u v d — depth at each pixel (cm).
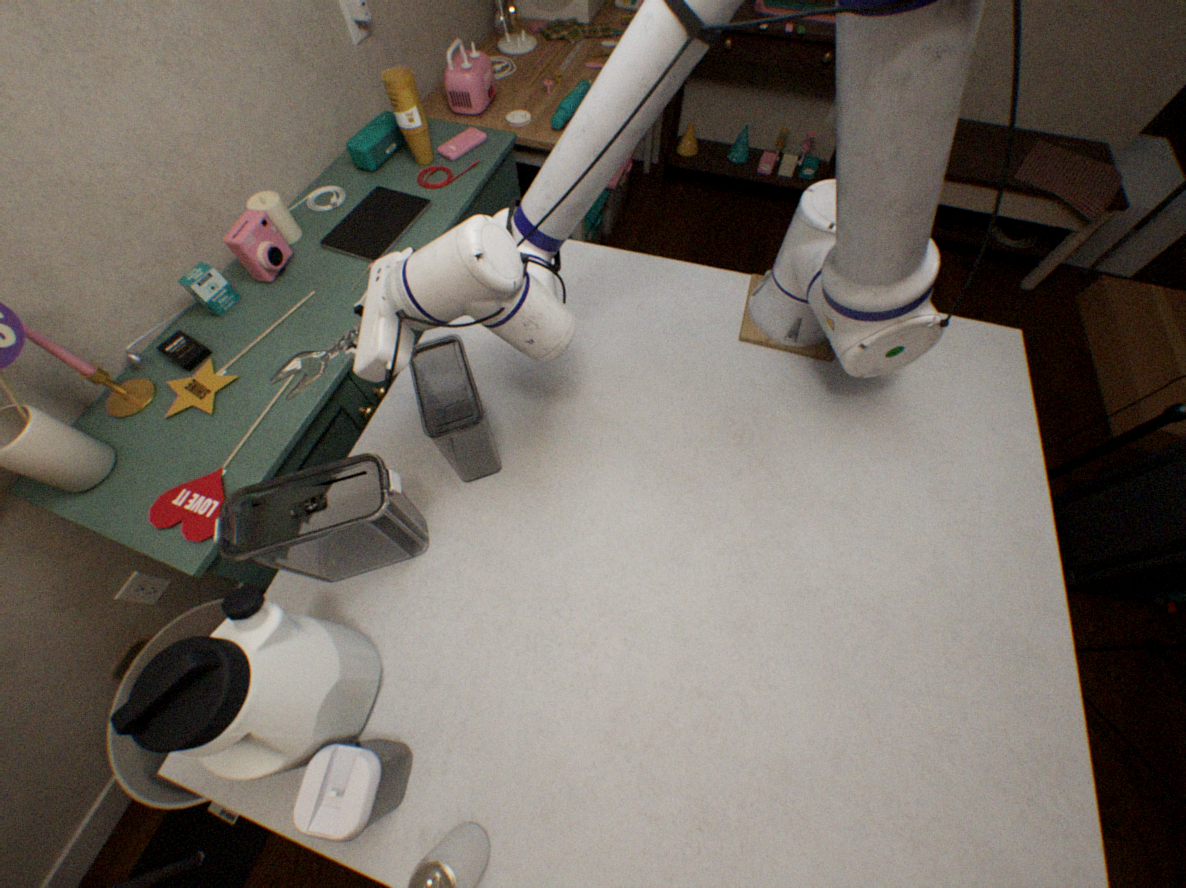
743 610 79.0
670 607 79.5
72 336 88.8
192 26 92.7
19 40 71.4
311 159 127.4
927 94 43.3
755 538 84.9
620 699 73.1
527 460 93.7
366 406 108.9
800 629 77.3
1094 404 180.8
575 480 91.3
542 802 67.0
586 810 66.4
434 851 53.9
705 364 104.1
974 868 62.0
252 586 55.8
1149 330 181.9
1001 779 66.6
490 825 65.8
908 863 62.5
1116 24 162.1
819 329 100.5
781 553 83.5
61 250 83.7
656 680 74.2
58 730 105.3
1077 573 140.8
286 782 68.7
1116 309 187.5
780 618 78.2
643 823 65.5
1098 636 141.0
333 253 113.2
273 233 106.2
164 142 94.1
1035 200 180.7
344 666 63.4
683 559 83.4
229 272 111.0
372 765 58.0
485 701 73.4
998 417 95.7
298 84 117.6
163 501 81.9
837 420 96.3
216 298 101.6
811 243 85.1
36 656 97.3
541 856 64.0
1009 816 64.5
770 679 73.9
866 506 87.3
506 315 62.6
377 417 99.5
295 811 55.4
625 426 96.9
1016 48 37.8
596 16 187.5
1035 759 67.6
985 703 71.3
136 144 89.8
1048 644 75.0
